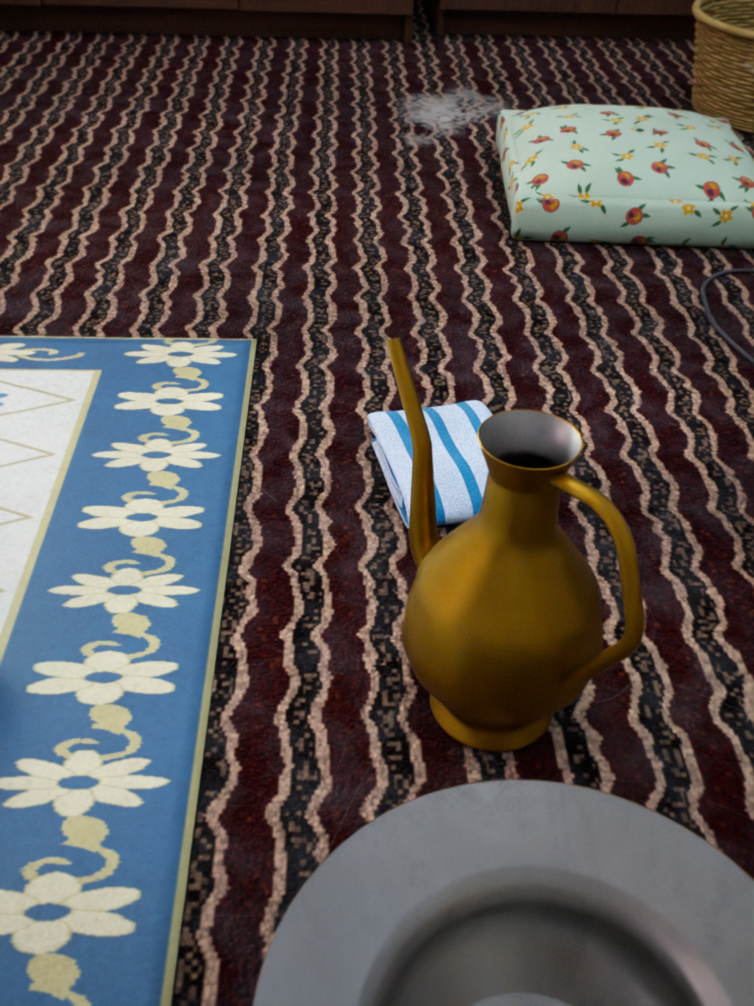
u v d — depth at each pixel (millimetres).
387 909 596
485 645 696
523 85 2095
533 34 2390
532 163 1531
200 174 1673
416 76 2119
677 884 611
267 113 1914
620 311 1354
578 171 1489
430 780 769
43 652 855
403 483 1002
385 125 1883
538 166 1517
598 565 963
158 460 1066
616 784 772
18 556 945
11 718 801
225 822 736
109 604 901
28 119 1848
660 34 2399
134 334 1267
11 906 680
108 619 887
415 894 605
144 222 1523
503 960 642
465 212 1588
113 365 1208
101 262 1417
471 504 994
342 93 2018
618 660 651
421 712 820
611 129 1570
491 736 786
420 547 827
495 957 641
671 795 766
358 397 1173
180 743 787
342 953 573
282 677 843
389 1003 599
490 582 692
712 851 621
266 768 773
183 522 991
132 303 1329
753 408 1181
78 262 1415
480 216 1578
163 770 768
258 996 545
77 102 1928
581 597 710
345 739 796
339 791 759
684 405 1182
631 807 644
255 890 696
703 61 1919
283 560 954
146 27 2294
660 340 1297
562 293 1388
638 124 1605
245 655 861
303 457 1080
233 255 1447
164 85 2022
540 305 1360
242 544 970
